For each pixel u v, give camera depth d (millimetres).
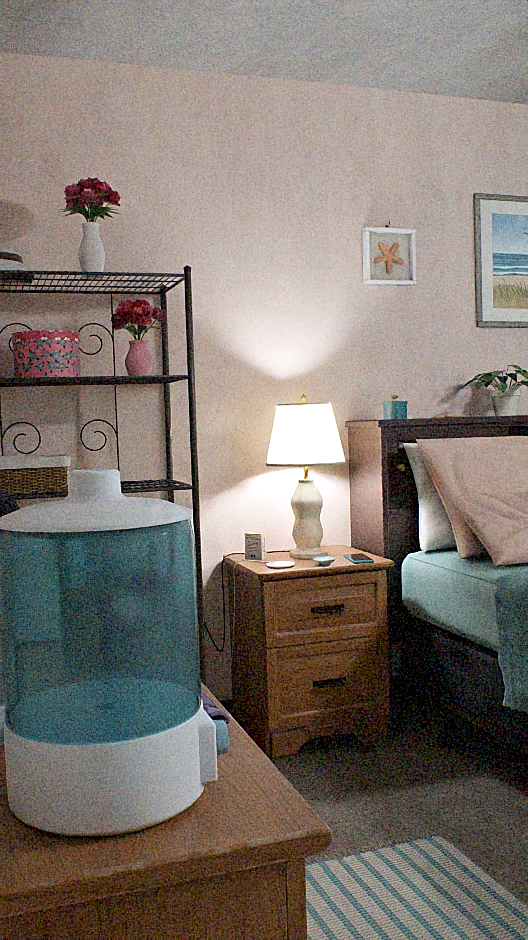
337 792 2609
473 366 3559
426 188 3450
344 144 3328
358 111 3340
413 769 2758
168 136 3108
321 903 2006
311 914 1962
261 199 3232
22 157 2950
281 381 3292
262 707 2912
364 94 3345
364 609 2971
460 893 2026
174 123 3112
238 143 3192
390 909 1971
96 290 3053
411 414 3477
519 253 3587
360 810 2484
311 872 2146
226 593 3263
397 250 3411
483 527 2712
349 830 2365
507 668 2452
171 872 693
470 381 3474
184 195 3137
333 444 3048
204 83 3140
